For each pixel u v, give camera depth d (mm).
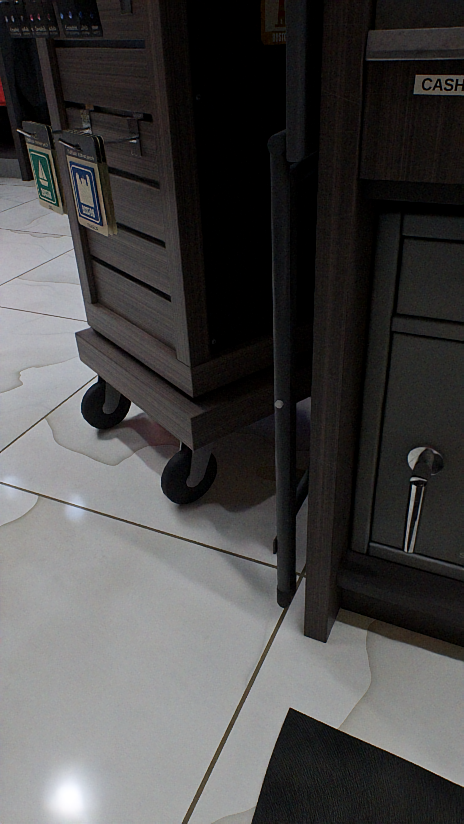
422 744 666
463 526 689
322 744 667
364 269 567
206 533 951
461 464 650
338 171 479
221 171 779
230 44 716
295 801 620
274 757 657
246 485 1044
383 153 466
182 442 975
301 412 1226
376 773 639
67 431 1204
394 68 435
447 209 544
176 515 988
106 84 797
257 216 842
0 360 1470
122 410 1200
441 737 672
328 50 440
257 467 1084
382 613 793
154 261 863
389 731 680
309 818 606
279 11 727
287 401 611
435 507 692
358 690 722
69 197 986
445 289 565
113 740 684
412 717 692
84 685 742
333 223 502
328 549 691
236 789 636
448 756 655
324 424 607
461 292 560
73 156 770
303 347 992
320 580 722
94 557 918
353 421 658
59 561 914
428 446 651
